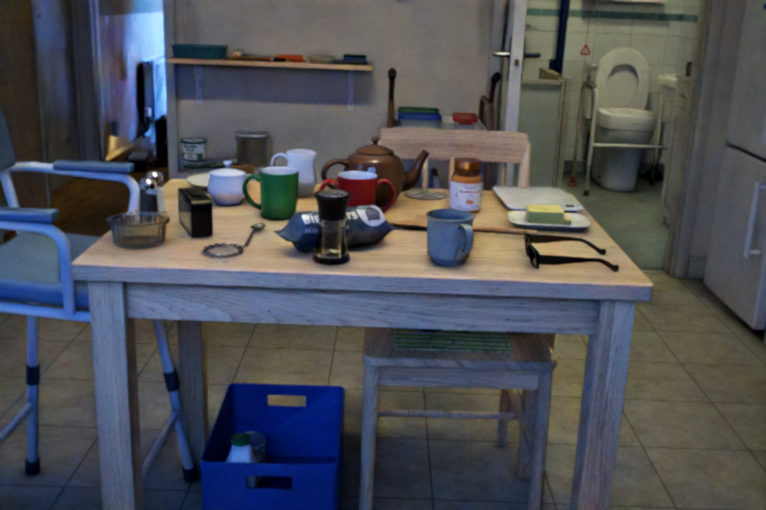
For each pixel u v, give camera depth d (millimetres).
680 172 3905
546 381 1882
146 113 6407
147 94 6466
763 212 3201
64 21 5202
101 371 1519
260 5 3653
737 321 3460
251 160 3646
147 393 2651
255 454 2098
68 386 2676
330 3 3650
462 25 3674
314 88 3753
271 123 3798
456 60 3716
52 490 2126
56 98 5136
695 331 3336
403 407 2626
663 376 2919
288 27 3679
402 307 1503
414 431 2484
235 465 1864
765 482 2289
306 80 3743
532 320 1510
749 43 3382
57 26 5096
